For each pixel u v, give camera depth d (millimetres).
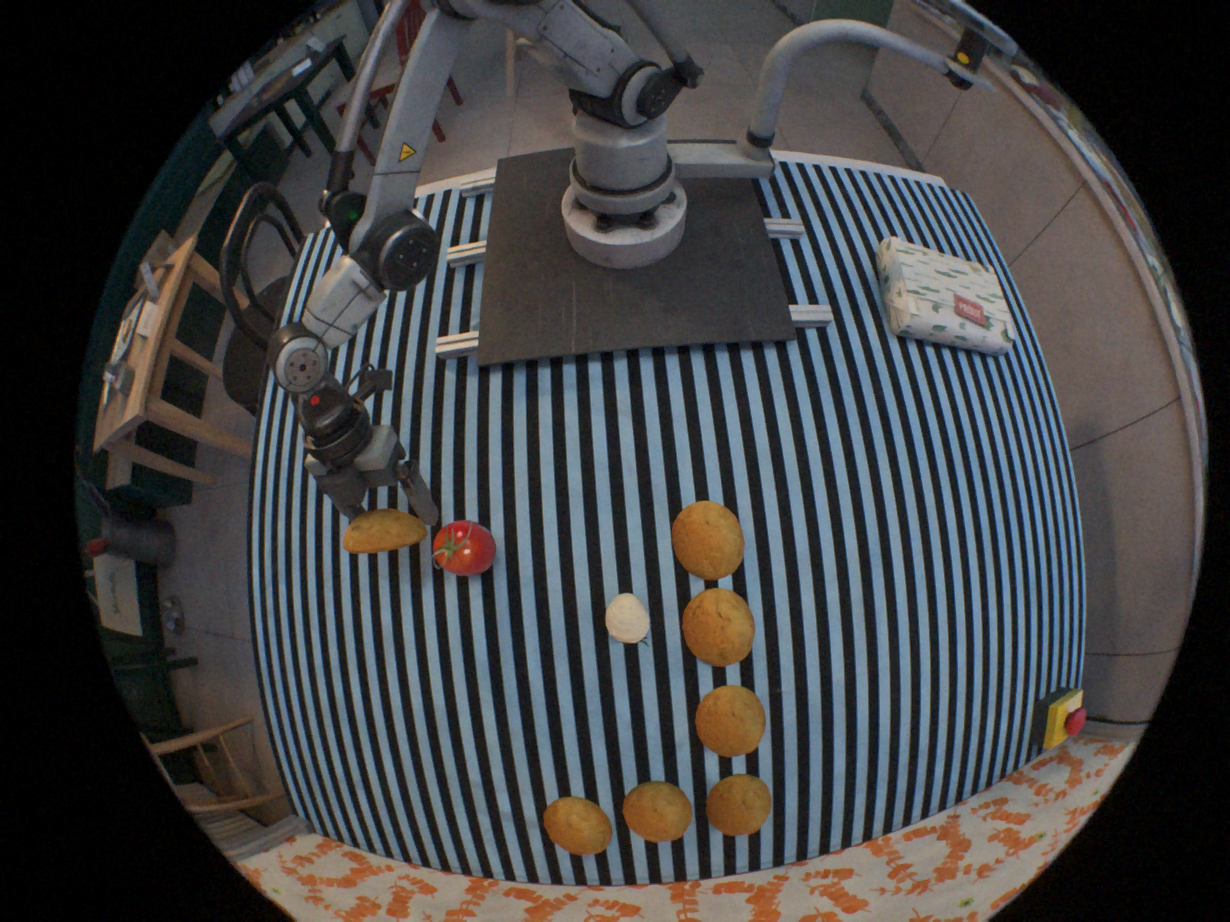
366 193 1586
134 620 916
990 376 496
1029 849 185
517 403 491
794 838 381
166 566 1219
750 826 363
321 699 417
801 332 507
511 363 502
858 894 273
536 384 495
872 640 431
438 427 487
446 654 433
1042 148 741
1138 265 501
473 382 497
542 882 370
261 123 1288
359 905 236
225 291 548
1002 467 469
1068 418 1030
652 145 355
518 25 176
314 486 474
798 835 381
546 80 1740
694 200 520
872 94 1601
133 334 625
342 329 252
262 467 480
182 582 1207
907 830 363
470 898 318
